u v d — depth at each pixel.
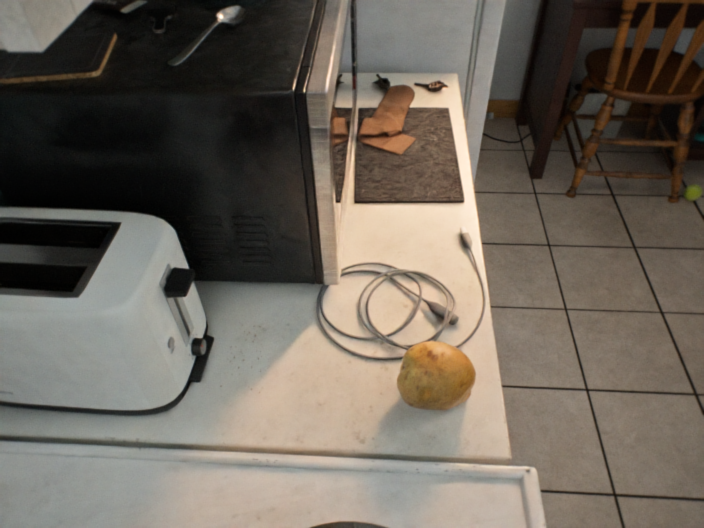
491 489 0.548
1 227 0.583
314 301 0.722
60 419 0.612
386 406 0.613
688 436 1.544
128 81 0.543
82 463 0.578
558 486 1.456
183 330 0.597
